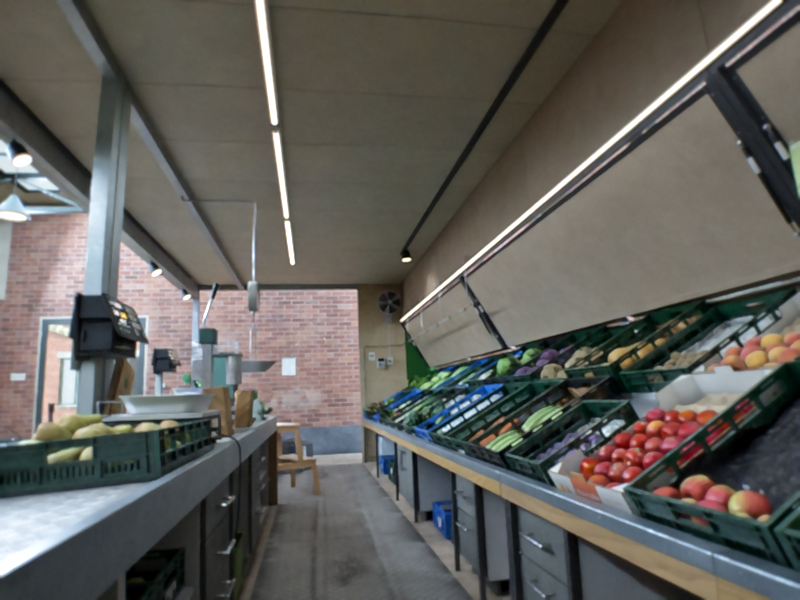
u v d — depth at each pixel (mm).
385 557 2849
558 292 3257
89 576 654
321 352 8418
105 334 1768
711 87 1665
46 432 1224
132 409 1790
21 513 859
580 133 2504
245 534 2516
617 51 2179
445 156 3530
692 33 1736
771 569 772
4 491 1070
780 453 1068
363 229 5016
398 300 7331
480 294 4377
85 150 3183
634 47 2061
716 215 1937
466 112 2975
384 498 4504
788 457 1046
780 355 1415
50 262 7946
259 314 8361
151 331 8020
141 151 3243
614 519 1167
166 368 4486
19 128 2619
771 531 788
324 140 3233
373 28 2245
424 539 3172
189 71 2474
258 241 5242
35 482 1091
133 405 1786
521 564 1822
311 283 7284
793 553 747
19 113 2616
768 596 753
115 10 2043
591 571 1458
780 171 1608
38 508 897
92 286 2181
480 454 2245
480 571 2203
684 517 1017
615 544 1167
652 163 2078
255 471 2873
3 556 572
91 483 1103
